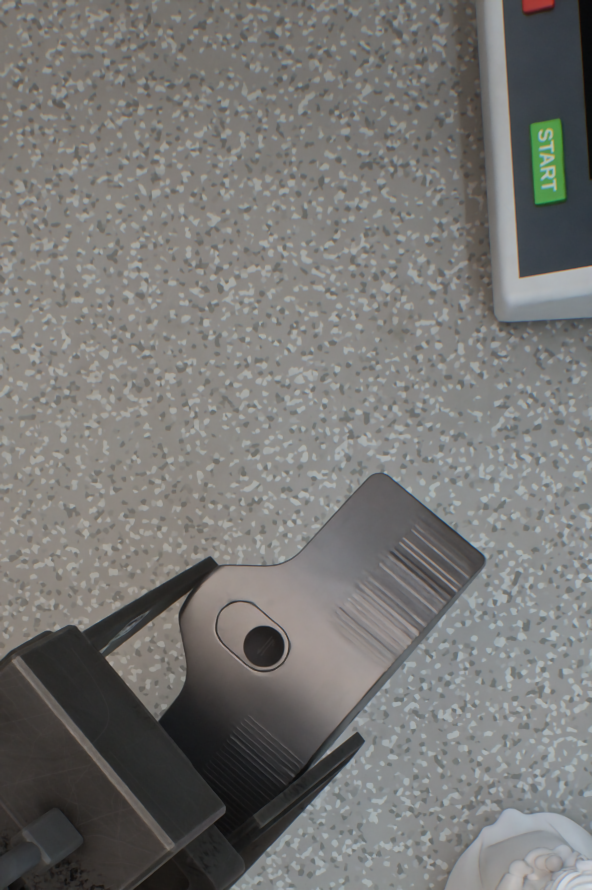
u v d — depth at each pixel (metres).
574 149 0.825
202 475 0.866
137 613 0.686
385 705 0.855
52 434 0.869
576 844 0.829
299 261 0.872
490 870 0.811
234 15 0.882
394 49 0.879
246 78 0.880
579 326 0.867
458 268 0.870
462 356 0.867
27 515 0.866
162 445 0.867
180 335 0.871
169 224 0.875
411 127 0.876
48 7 0.885
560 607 0.857
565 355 0.866
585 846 0.829
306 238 0.873
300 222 0.874
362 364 0.868
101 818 0.535
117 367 0.871
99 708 0.542
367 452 0.865
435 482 0.863
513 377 0.866
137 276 0.874
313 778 0.695
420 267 0.871
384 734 0.854
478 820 0.850
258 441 0.866
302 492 0.864
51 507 0.866
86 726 0.534
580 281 0.821
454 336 0.868
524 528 0.860
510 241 0.834
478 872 0.827
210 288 0.872
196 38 0.882
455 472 0.863
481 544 0.860
